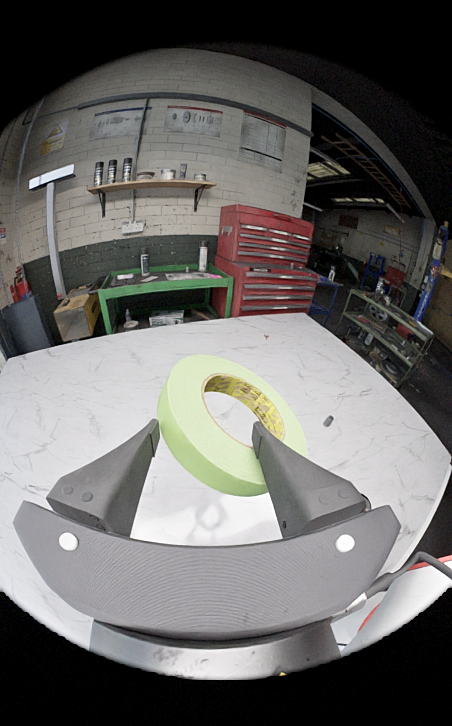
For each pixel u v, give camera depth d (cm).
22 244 71.1
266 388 20.0
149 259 126.9
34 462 33.3
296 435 15.8
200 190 105.8
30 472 30.4
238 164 98.1
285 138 84.8
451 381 202.1
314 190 485.1
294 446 14.3
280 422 16.5
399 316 122.0
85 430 46.6
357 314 183.8
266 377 72.9
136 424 51.7
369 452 47.6
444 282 314.3
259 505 37.2
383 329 157.3
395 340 147.7
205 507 36.2
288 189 121.5
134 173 79.8
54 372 62.1
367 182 287.6
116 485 5.5
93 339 82.5
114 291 90.5
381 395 68.9
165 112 51.0
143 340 84.9
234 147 86.8
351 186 357.2
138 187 84.6
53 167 47.5
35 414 45.4
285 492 6.4
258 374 73.9
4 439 33.5
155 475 40.9
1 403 43.0
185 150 80.4
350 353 93.4
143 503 34.7
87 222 89.9
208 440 10.7
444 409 148.2
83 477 5.2
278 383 70.8
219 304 146.6
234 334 95.3
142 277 119.2
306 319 120.3
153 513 33.3
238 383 18.9
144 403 58.0
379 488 37.2
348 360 87.8
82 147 48.4
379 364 150.5
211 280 108.9
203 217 120.7
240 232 105.8
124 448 7.8
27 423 41.7
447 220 159.5
